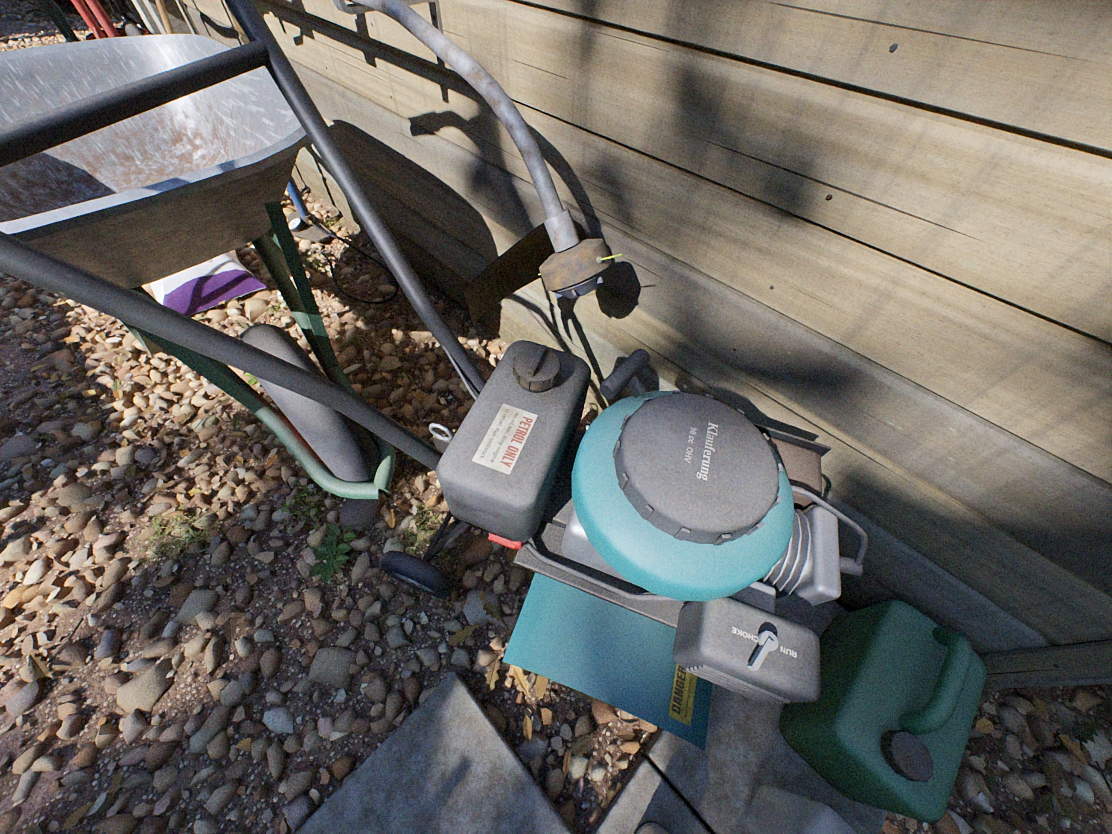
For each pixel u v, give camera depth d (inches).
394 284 55.79
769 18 15.61
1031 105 12.49
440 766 25.12
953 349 17.40
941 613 25.49
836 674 24.34
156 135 38.02
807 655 14.55
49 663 29.08
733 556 14.38
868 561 27.32
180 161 38.70
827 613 30.63
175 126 38.31
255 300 52.25
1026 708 28.67
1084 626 19.91
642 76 20.12
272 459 38.63
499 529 17.54
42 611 31.70
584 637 20.95
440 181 38.29
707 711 21.67
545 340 41.33
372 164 46.37
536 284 36.66
